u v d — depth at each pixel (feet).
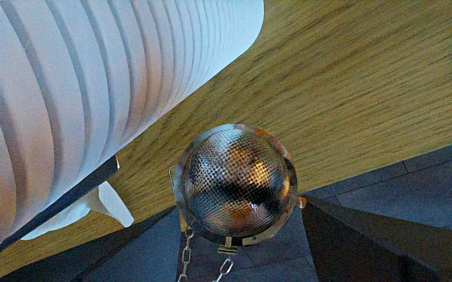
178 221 0.393
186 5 0.258
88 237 1.159
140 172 0.908
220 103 0.718
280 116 0.687
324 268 0.309
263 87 0.667
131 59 0.180
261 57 0.637
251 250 5.142
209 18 0.302
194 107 0.745
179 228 0.395
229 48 0.402
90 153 0.170
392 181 3.790
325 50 0.593
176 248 0.369
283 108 0.676
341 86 0.616
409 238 0.190
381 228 0.216
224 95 0.705
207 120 0.751
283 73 0.639
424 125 0.603
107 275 0.205
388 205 3.963
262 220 0.331
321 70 0.613
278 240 4.845
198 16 0.280
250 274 5.442
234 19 0.393
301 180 0.751
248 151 0.301
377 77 0.588
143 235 0.272
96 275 0.192
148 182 0.918
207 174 0.298
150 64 0.202
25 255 1.387
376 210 4.052
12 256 1.432
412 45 0.546
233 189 0.290
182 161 0.387
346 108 0.634
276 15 0.590
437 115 0.588
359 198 4.044
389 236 0.197
